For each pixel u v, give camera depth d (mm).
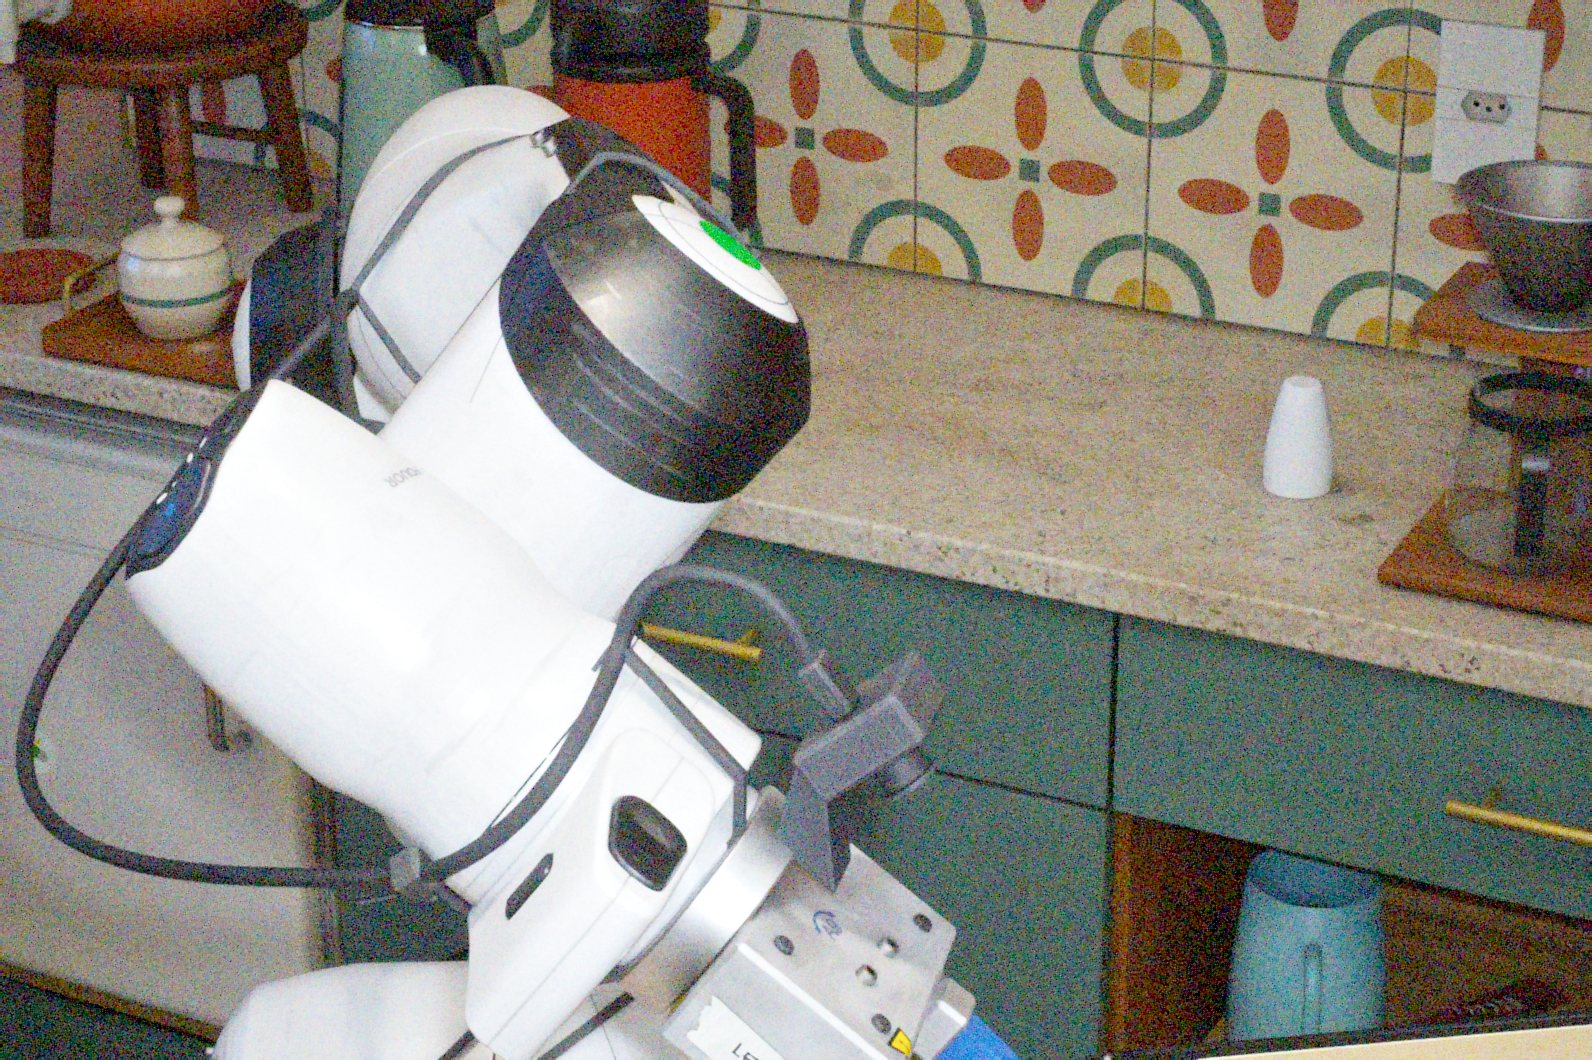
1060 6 2466
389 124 2533
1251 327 2492
